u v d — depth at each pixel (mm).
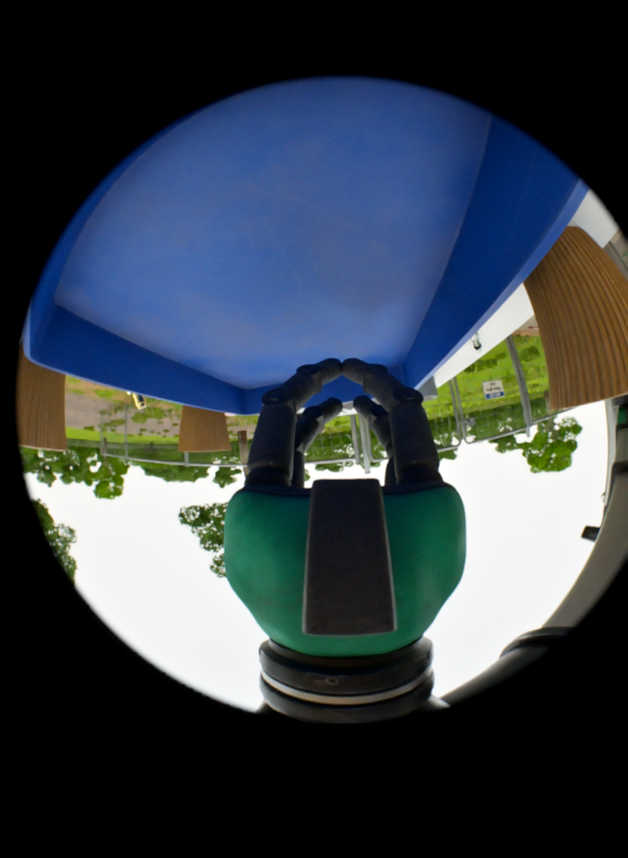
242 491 56
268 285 113
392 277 120
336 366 141
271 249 85
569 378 55
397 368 316
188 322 126
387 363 301
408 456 75
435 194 53
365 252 96
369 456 1891
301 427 138
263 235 74
